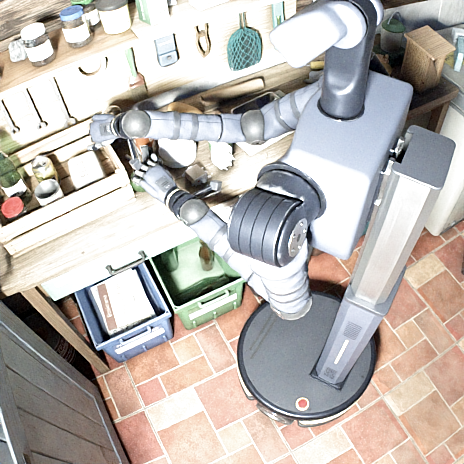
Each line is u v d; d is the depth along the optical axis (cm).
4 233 112.1
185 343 191.4
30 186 136.8
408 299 191.0
